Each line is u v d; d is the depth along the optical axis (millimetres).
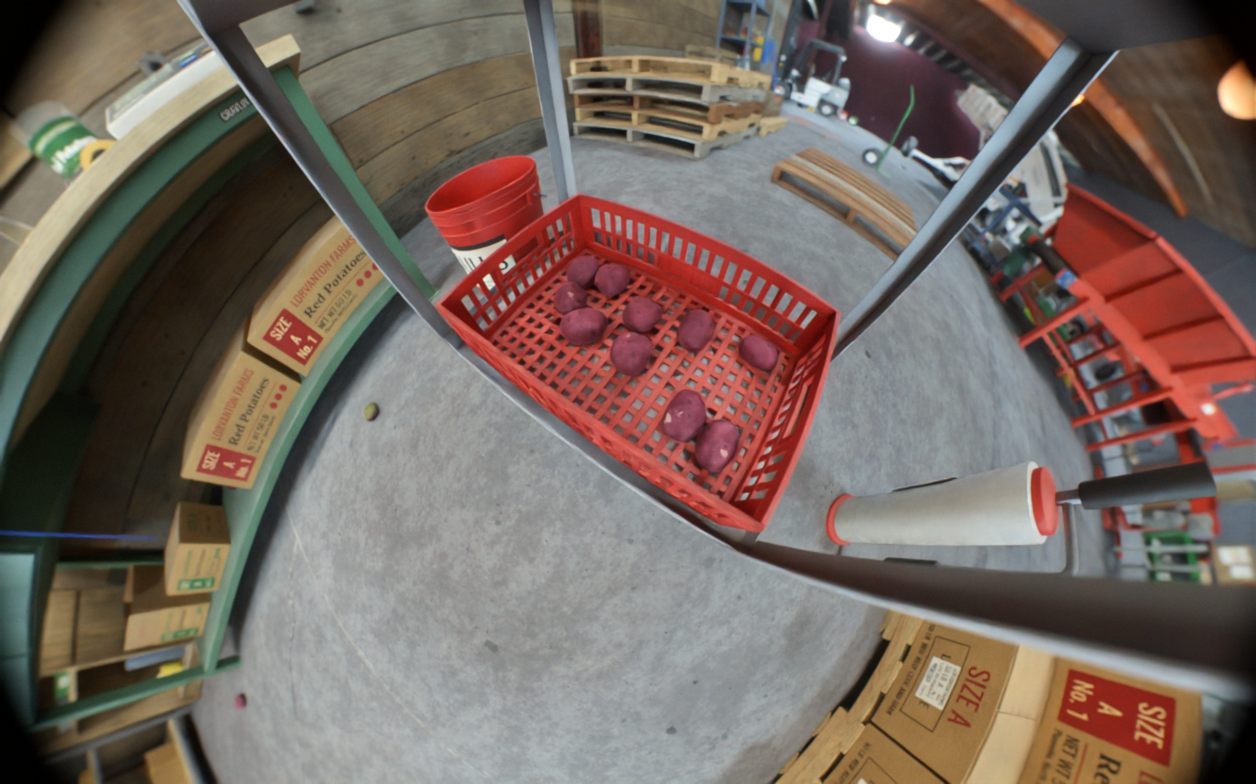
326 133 191
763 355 484
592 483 585
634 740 321
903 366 704
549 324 571
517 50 653
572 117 1316
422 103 577
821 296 802
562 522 552
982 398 654
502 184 617
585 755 294
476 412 644
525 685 383
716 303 579
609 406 504
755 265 435
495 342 567
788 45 2679
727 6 978
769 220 972
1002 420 605
